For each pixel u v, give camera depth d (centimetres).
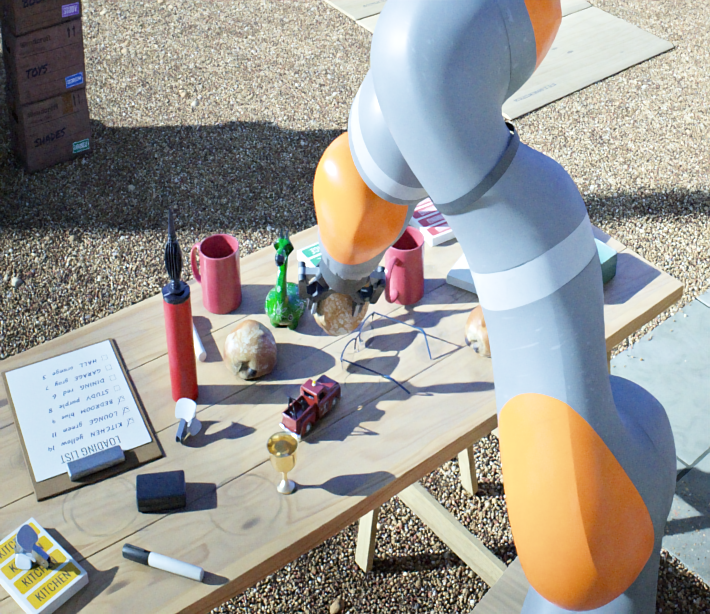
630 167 440.5
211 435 170.2
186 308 171.7
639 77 517.6
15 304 324.8
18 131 392.9
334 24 546.1
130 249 359.4
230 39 518.9
